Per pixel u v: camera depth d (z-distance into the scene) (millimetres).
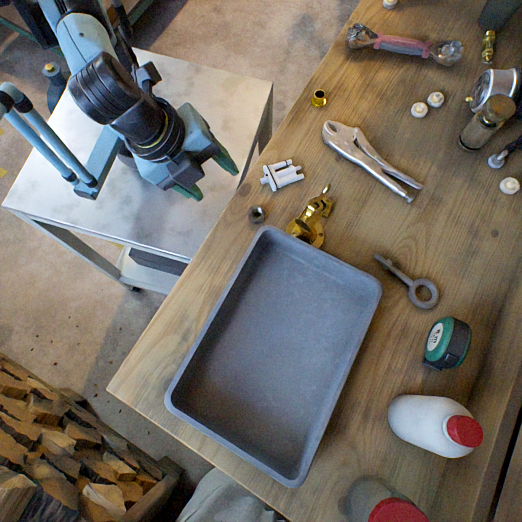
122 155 808
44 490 763
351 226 711
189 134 428
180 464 1354
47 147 634
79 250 1078
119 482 999
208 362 630
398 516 451
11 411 1000
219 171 845
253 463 531
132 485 1050
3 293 1562
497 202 724
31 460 845
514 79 710
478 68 826
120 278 1362
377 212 720
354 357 576
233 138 872
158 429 1391
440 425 457
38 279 1580
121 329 1510
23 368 1367
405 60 836
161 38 1997
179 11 2055
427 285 663
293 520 561
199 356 613
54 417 1104
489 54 813
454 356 562
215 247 700
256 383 619
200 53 1964
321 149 767
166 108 417
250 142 868
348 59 839
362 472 580
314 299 663
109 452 1115
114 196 826
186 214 811
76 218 810
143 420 1401
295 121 789
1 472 753
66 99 910
